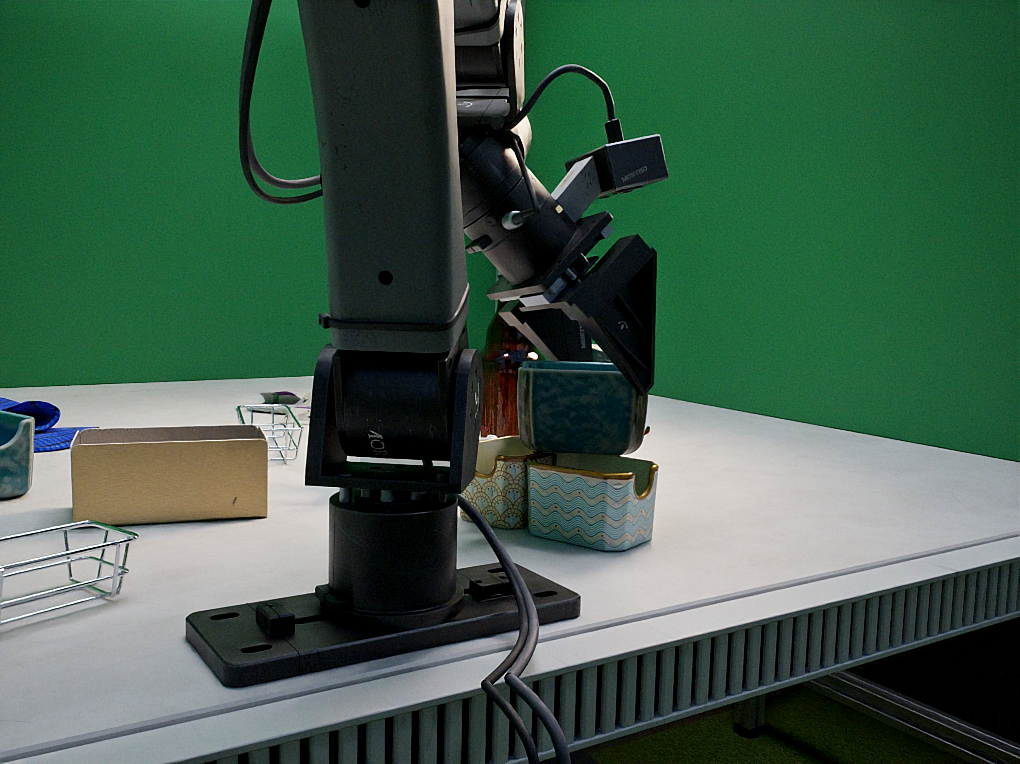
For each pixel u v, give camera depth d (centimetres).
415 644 46.8
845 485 86.7
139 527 67.1
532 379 68.8
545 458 70.4
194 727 39.3
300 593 54.6
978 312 103.0
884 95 111.4
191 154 145.5
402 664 45.3
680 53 138.8
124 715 39.5
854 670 258.7
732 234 131.8
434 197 44.0
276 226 153.6
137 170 141.7
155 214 143.7
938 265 106.7
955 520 75.1
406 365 47.6
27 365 136.6
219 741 38.2
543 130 167.3
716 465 94.2
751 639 53.4
